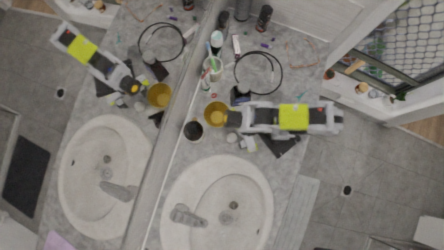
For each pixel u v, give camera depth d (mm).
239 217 1039
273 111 678
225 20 887
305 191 1687
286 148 963
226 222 1040
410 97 1269
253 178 942
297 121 642
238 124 740
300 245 1634
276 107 673
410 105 1259
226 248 1006
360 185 1701
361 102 1505
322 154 1736
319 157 1733
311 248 1630
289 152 970
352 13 803
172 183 948
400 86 1385
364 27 834
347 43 984
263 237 904
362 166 1723
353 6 765
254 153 969
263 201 957
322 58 1033
